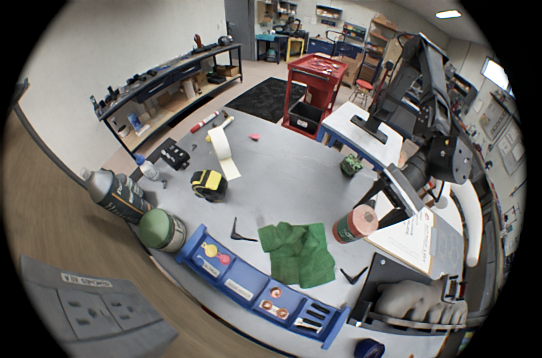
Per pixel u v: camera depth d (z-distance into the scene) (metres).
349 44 3.091
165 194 0.357
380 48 2.678
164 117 1.733
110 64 0.971
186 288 0.240
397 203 0.209
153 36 1.237
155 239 0.223
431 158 0.145
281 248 0.291
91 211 0.176
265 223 0.324
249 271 0.266
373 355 0.118
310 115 1.701
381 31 2.229
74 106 0.784
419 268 0.226
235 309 0.225
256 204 0.348
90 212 0.170
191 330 0.134
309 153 0.434
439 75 0.120
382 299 0.171
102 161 1.526
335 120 0.553
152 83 1.243
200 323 0.166
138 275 0.169
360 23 2.537
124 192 0.217
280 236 0.292
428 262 0.227
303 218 0.330
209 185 0.288
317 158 0.425
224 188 0.315
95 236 0.140
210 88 2.127
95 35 0.496
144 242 0.217
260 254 0.288
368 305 0.179
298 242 0.291
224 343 0.142
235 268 0.268
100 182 0.163
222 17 1.898
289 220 0.328
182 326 0.131
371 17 2.146
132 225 0.304
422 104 0.174
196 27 1.687
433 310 0.102
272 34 2.763
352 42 3.163
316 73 0.993
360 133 0.518
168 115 1.752
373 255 0.273
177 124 1.938
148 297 0.140
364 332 0.172
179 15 1.284
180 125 1.920
